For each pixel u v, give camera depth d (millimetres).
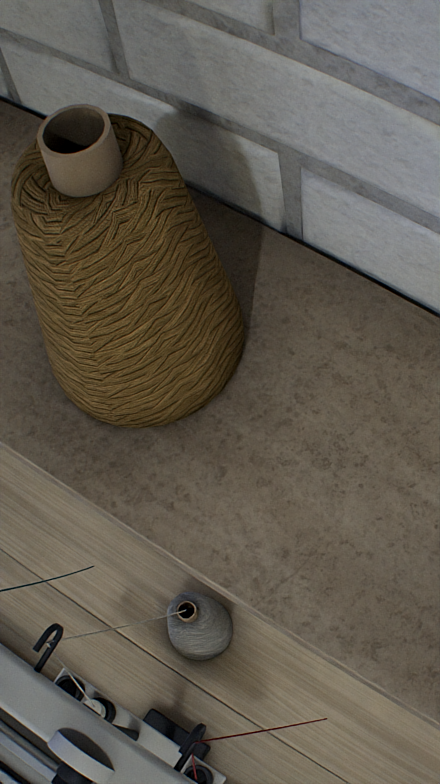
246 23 309
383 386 399
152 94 392
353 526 377
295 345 406
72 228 274
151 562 1274
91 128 277
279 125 357
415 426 393
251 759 1182
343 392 398
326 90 321
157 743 929
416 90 296
